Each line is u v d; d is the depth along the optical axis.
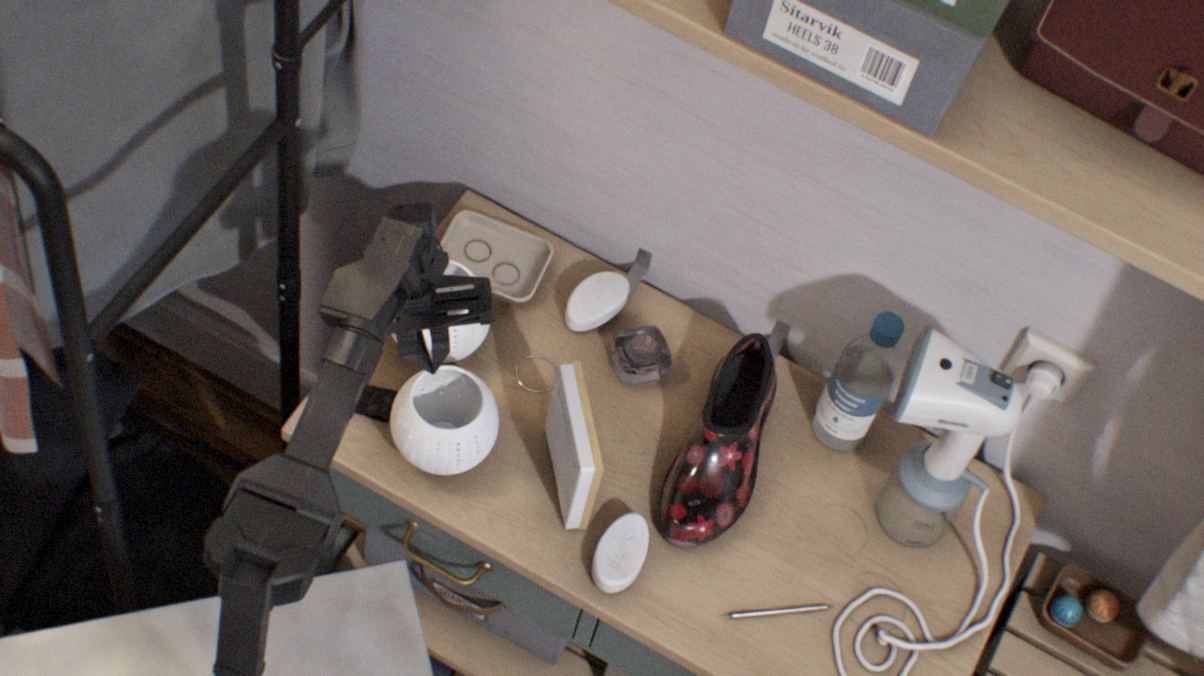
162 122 1.904
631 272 2.141
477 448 1.899
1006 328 1.913
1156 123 1.343
